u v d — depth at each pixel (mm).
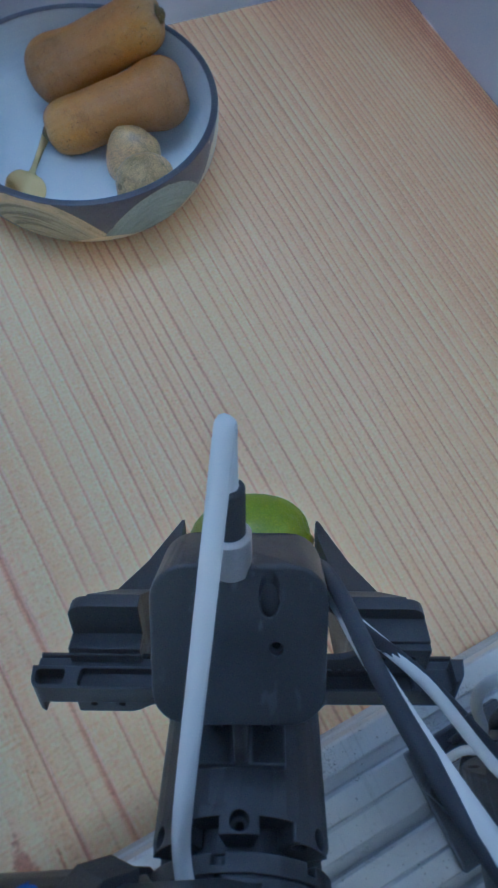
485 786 239
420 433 472
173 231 520
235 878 155
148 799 365
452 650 414
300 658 151
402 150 581
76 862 349
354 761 348
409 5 663
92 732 375
